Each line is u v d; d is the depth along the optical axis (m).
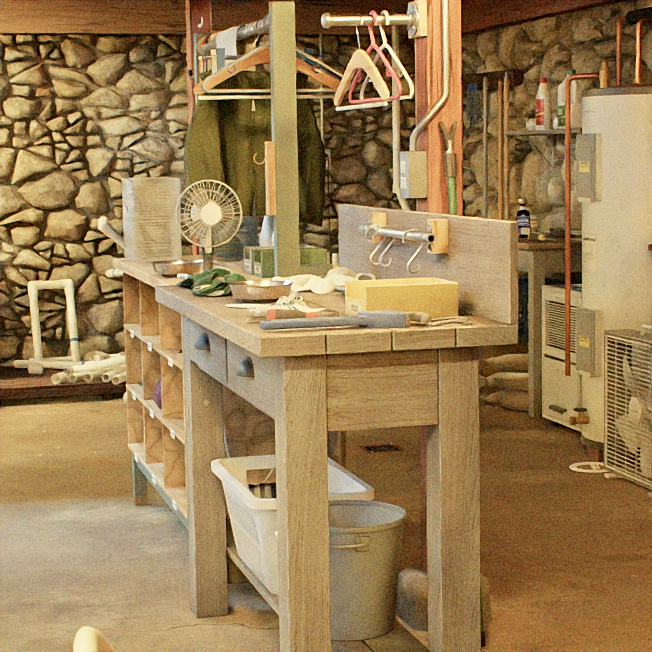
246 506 3.703
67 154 8.512
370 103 3.742
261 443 4.344
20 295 8.463
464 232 3.269
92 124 8.463
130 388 5.265
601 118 5.784
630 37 7.002
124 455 6.277
